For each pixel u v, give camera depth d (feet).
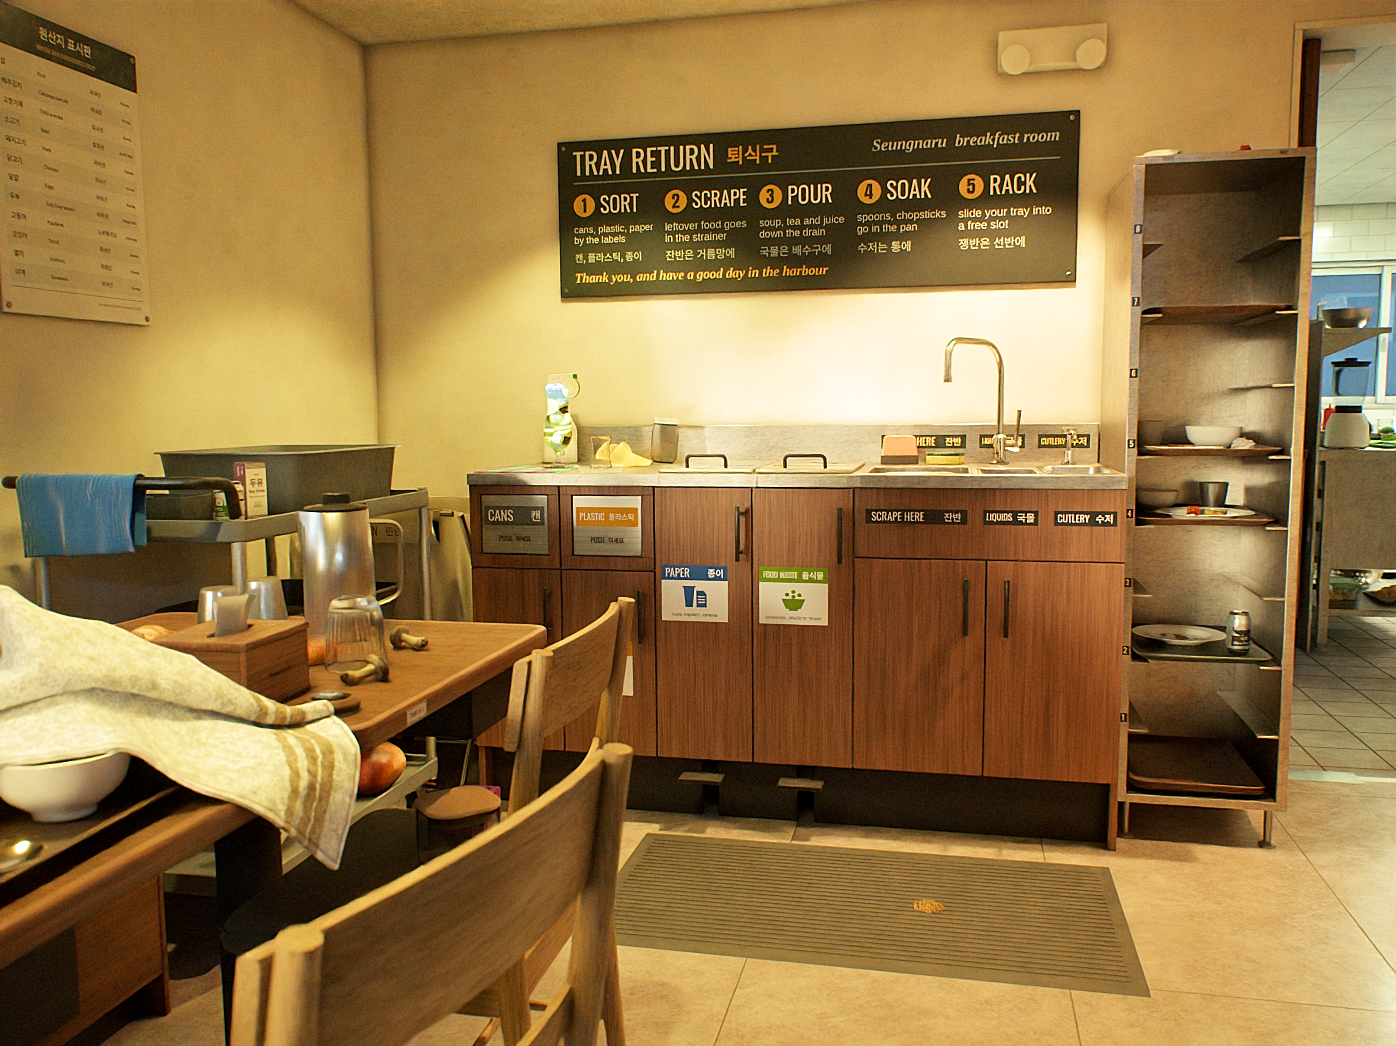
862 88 10.662
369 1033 2.191
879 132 10.624
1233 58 9.955
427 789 10.443
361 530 5.563
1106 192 10.294
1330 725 12.394
